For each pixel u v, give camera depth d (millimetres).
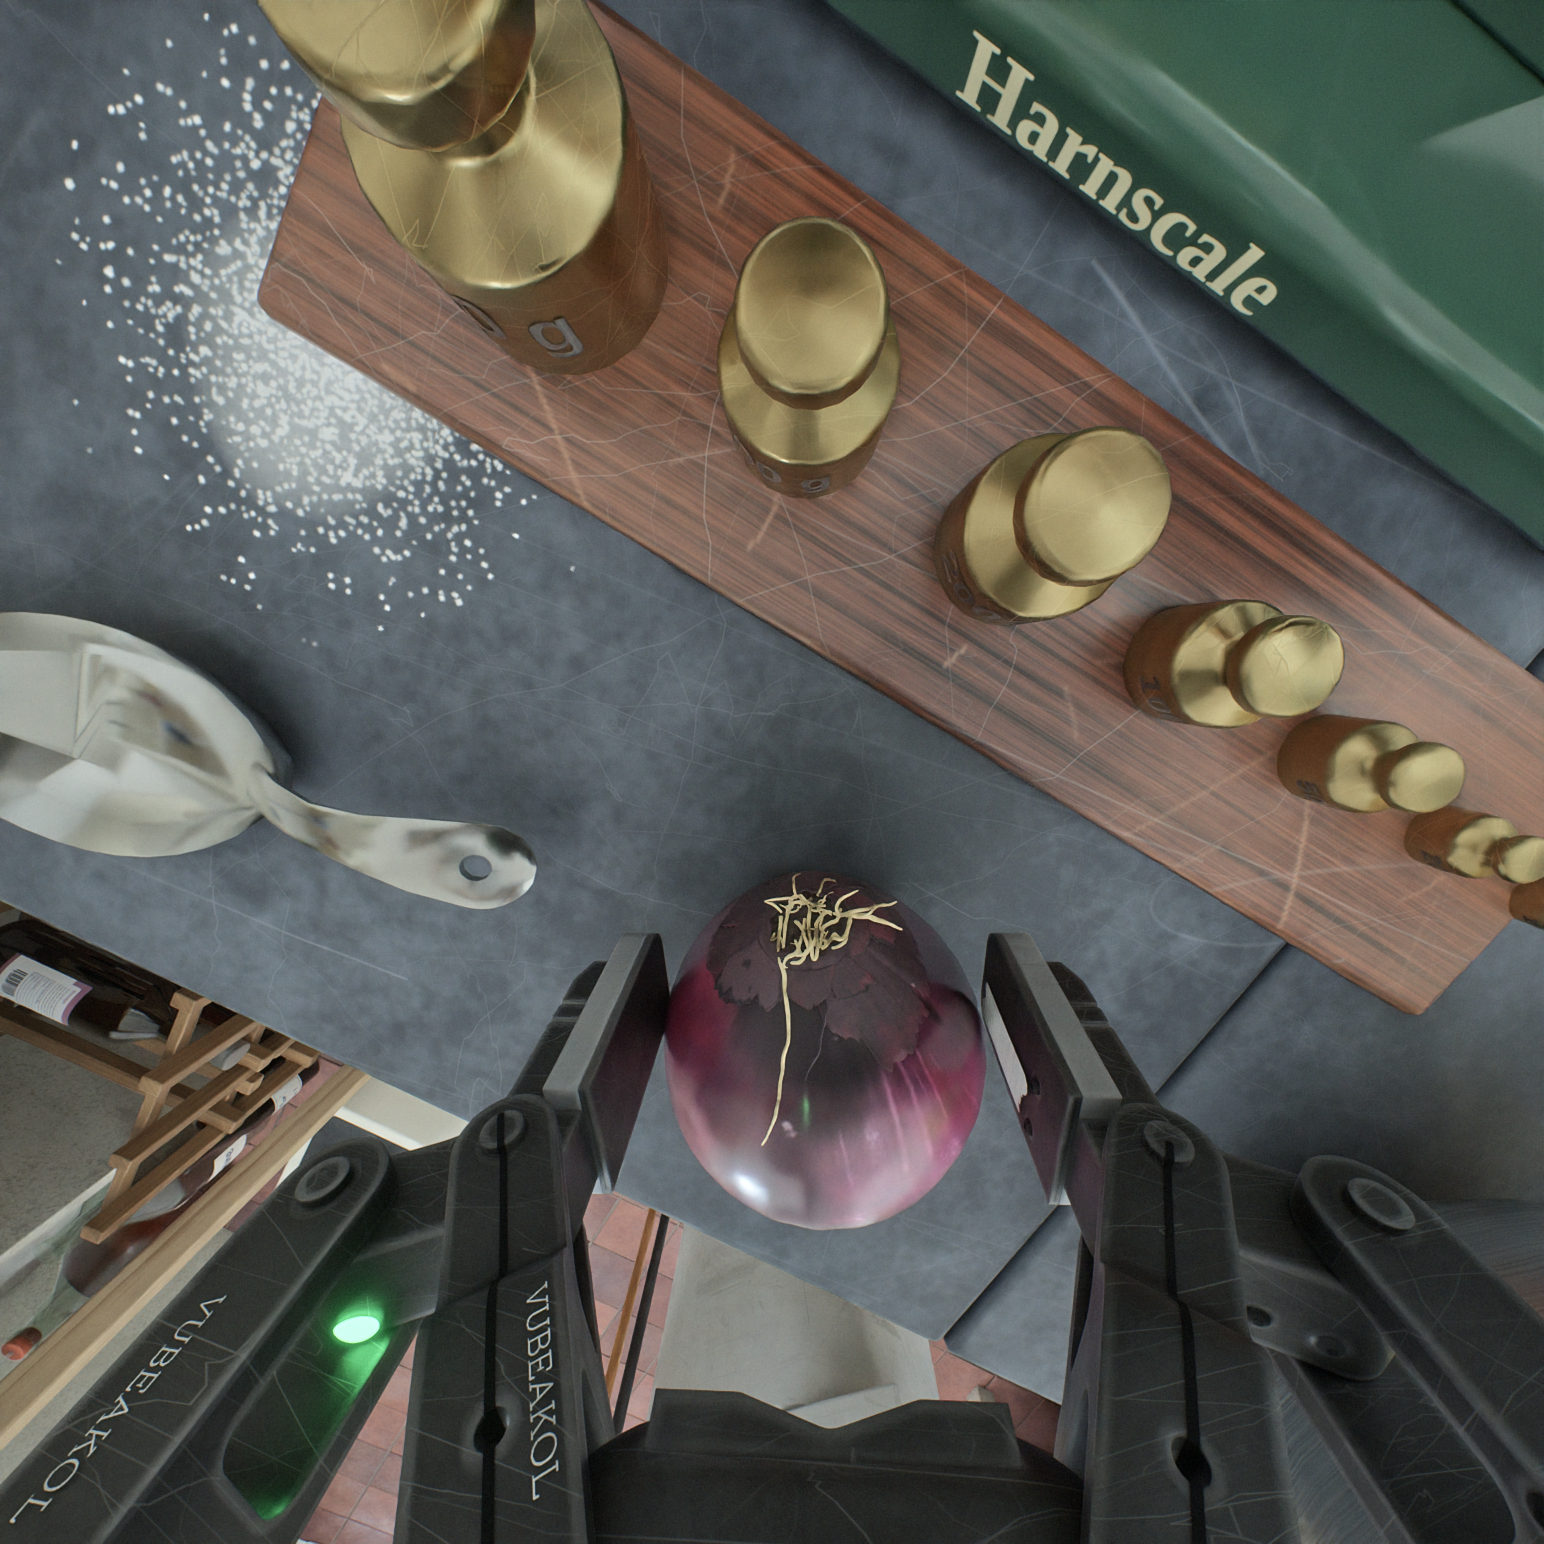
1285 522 119
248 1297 55
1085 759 131
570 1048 84
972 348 112
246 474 130
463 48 62
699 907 153
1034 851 148
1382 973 142
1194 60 88
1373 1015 158
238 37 112
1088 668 126
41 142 116
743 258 109
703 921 153
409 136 68
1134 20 87
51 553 134
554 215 82
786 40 111
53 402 127
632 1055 95
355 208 108
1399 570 132
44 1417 994
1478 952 141
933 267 109
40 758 136
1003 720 129
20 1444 962
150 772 144
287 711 142
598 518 122
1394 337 100
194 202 118
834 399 84
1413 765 106
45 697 135
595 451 117
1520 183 91
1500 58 87
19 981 623
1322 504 129
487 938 155
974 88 100
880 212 108
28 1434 973
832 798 146
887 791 145
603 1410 60
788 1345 247
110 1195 638
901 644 125
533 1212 62
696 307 111
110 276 121
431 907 153
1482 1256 123
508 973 157
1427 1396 60
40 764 136
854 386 83
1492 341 96
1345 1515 109
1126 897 151
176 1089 735
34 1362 557
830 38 111
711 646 137
